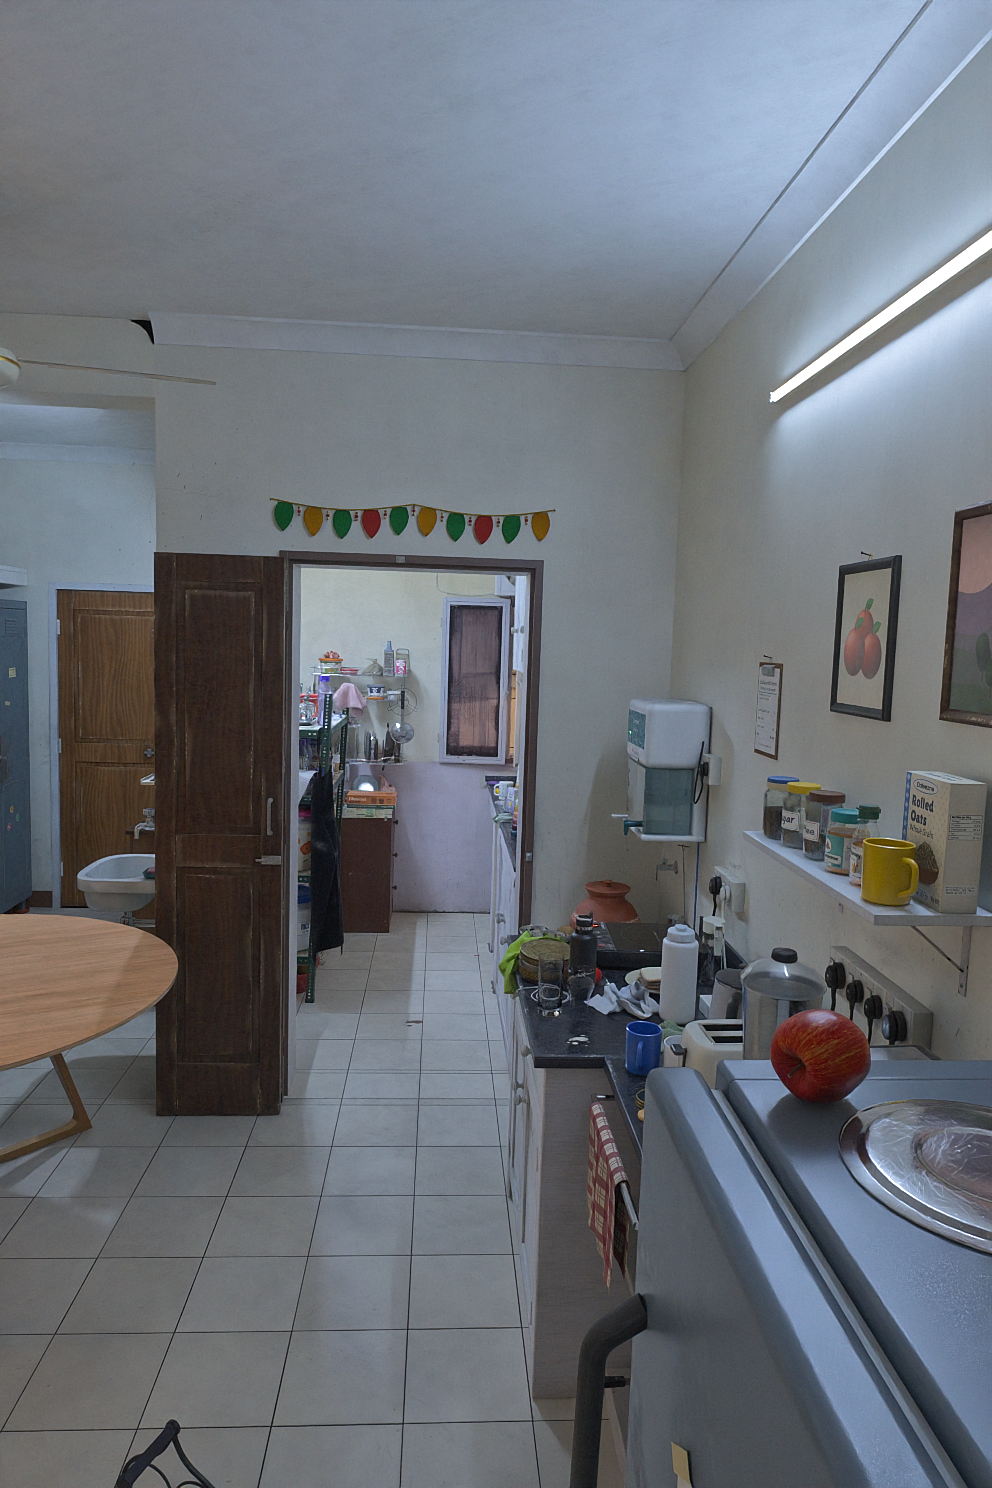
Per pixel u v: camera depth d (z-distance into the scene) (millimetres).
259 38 1748
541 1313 2227
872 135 1917
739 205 2347
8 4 1672
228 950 3462
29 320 3329
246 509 3441
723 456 2987
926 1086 790
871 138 1924
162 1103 3495
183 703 3364
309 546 3468
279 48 1776
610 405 3485
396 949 5476
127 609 5926
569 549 3529
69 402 3497
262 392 3403
